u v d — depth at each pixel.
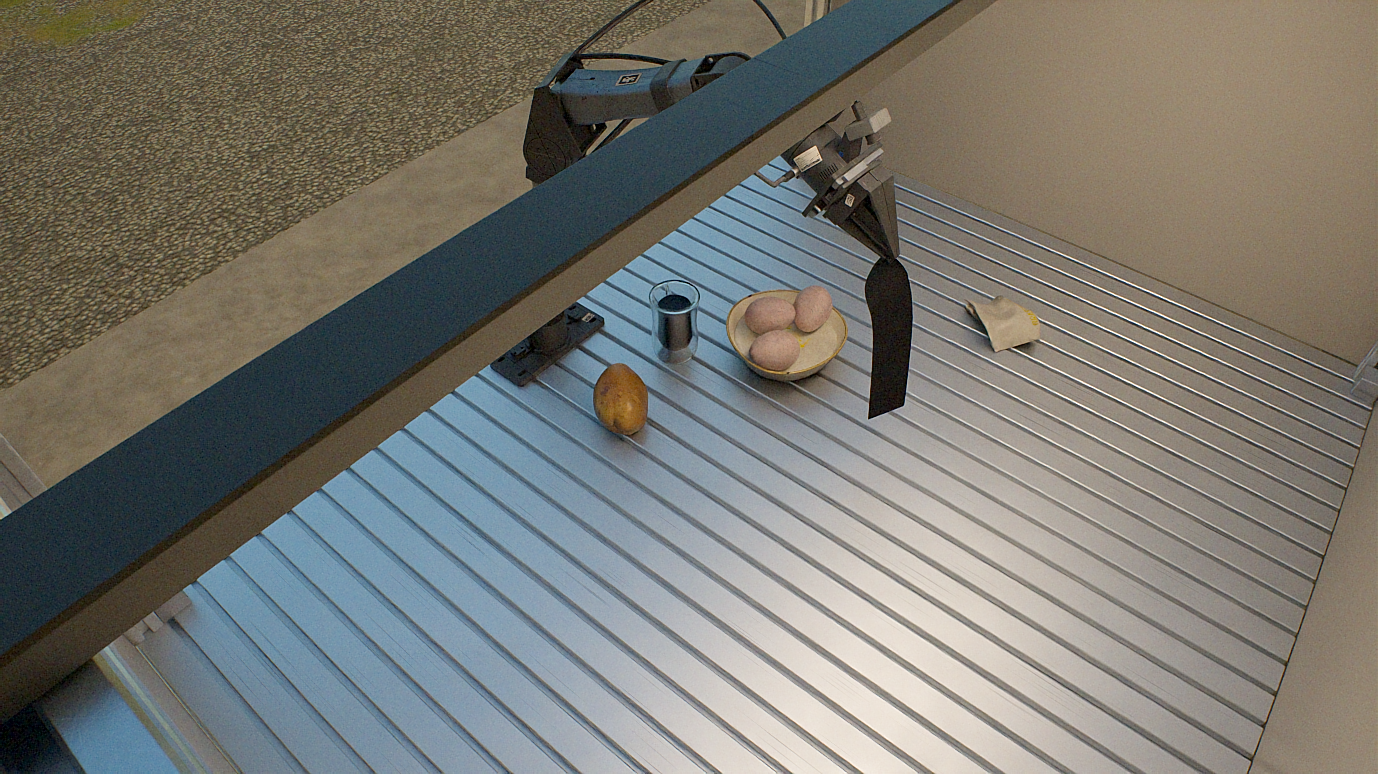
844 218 0.980
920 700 0.989
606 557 1.121
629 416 1.217
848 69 0.320
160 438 0.197
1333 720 0.779
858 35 0.340
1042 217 1.594
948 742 0.967
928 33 0.357
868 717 0.976
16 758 0.170
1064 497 1.187
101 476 0.189
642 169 0.273
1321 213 1.279
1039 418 1.287
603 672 1.013
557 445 1.250
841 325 1.356
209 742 0.922
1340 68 1.158
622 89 0.996
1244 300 1.433
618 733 0.963
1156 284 1.504
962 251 1.564
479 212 3.099
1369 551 0.951
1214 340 1.411
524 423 1.279
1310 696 0.875
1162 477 1.211
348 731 0.961
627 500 1.184
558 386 1.331
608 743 0.967
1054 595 1.082
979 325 1.428
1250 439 1.259
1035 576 1.101
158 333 2.663
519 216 0.256
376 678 1.005
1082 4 1.336
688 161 0.276
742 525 1.156
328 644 1.034
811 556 1.123
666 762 0.941
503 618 1.060
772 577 1.115
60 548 0.176
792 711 0.981
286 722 0.967
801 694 0.995
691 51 3.974
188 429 0.199
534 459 1.232
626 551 1.128
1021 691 0.996
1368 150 1.191
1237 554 1.122
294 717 0.971
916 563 1.115
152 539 0.178
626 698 0.996
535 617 1.062
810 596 1.083
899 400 1.171
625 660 1.023
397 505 1.176
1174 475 1.213
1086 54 1.376
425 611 1.066
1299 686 0.927
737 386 1.331
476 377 1.343
